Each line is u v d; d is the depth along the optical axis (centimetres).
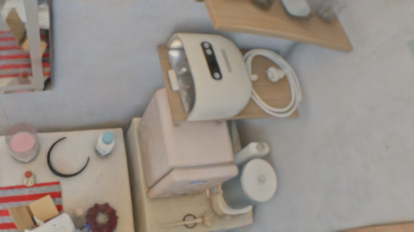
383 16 43.1
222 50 67.8
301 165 79.1
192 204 103.6
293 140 82.5
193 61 66.6
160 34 74.4
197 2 62.7
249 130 108.5
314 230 71.8
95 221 105.8
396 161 43.7
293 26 48.4
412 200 41.2
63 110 112.5
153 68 89.5
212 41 68.6
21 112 111.5
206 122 82.9
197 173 79.1
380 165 47.3
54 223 94.7
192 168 80.0
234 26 47.4
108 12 66.5
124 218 108.4
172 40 74.4
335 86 60.0
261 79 76.4
